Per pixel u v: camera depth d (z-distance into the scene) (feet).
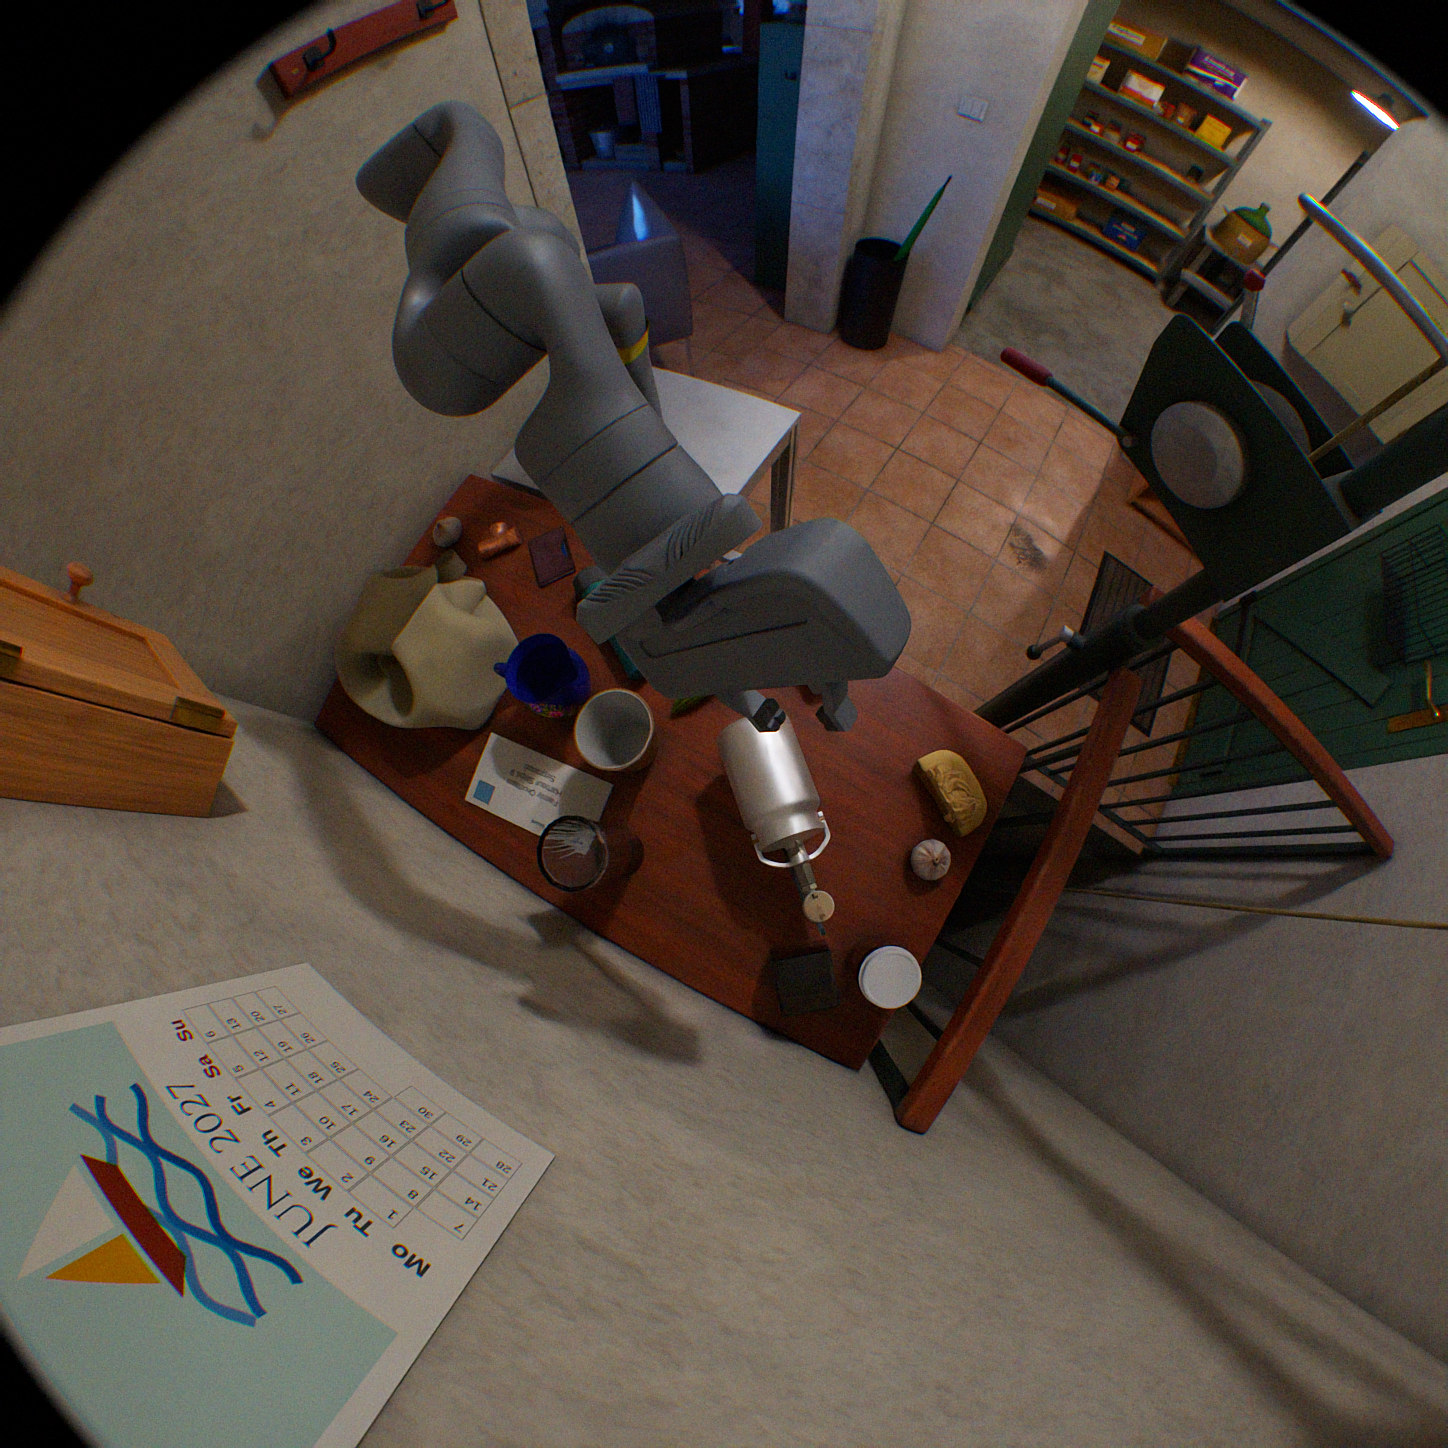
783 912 2.424
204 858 0.777
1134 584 5.498
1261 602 4.633
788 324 5.492
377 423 1.675
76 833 0.403
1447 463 0.438
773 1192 1.112
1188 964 3.917
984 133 2.125
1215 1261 1.402
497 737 2.375
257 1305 0.199
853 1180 1.342
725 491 2.580
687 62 2.975
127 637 0.673
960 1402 0.557
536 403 2.610
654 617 0.968
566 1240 0.652
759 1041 2.175
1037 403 5.644
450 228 0.391
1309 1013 2.448
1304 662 3.733
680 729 2.445
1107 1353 0.747
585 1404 0.363
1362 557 3.021
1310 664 3.637
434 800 2.344
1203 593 1.524
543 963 1.708
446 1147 0.676
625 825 2.403
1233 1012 3.151
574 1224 0.699
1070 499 5.544
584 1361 0.434
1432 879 1.812
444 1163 0.639
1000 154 2.327
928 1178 1.549
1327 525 0.841
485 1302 0.444
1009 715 3.369
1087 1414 0.526
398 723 2.107
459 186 0.370
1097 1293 1.044
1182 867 4.621
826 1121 1.686
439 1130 0.702
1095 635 2.250
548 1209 0.700
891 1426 0.478
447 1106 0.773
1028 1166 2.032
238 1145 0.361
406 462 2.023
